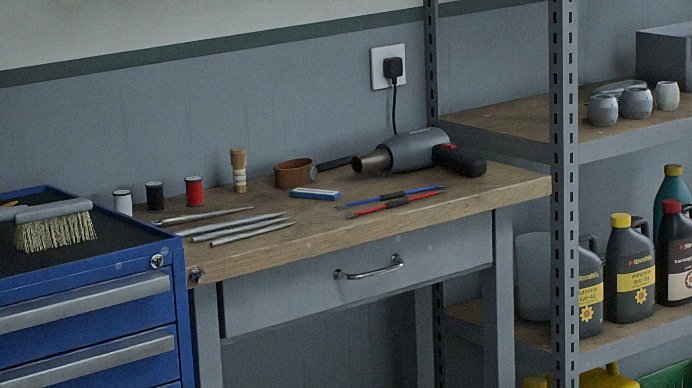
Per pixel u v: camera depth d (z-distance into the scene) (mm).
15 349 2133
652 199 3599
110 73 2664
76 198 2322
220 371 2501
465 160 2806
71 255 2235
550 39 2785
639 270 3082
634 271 3074
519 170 2851
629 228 3062
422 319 3094
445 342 3219
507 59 3233
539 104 3198
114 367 2237
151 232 2334
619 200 3529
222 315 2489
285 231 2522
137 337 2244
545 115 3089
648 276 3102
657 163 3587
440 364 3247
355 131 3019
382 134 3062
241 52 2822
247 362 2960
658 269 3181
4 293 2107
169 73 2736
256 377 2980
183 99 2764
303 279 2569
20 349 2138
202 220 2612
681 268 3163
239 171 2769
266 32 2847
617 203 3527
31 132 2593
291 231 2521
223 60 2801
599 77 3414
